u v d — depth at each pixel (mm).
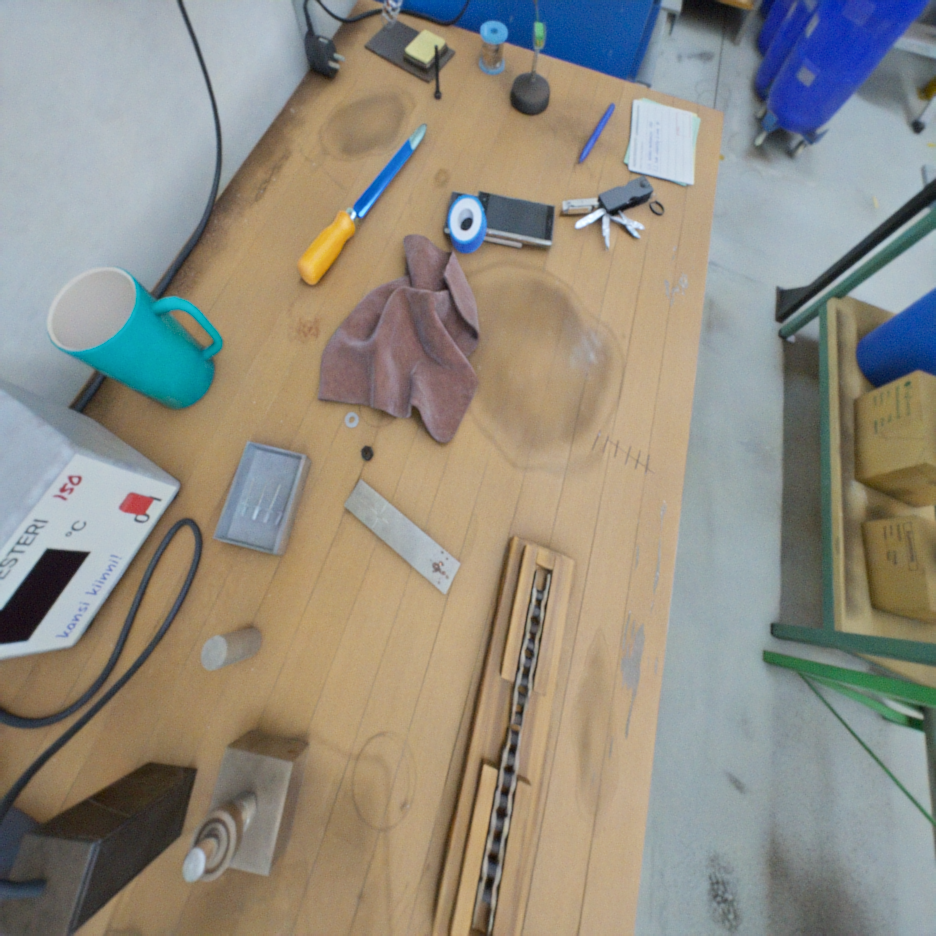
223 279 396
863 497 1034
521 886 233
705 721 1045
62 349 255
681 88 1954
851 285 1204
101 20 302
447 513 323
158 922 236
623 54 528
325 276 400
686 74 1994
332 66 489
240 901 240
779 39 1787
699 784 998
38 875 181
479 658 288
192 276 396
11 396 237
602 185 456
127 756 262
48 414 252
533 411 356
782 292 1516
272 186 440
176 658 282
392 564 308
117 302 301
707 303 1510
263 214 426
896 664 902
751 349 1445
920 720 976
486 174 456
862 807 991
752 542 1208
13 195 281
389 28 519
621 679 286
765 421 1348
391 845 251
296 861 247
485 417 353
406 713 275
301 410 350
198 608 294
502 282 404
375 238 419
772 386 1395
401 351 358
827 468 1091
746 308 1508
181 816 247
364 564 308
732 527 1221
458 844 239
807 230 1654
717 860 948
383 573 306
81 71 298
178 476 327
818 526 1230
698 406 1360
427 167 457
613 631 296
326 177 448
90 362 265
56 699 272
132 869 211
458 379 360
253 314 382
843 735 1043
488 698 265
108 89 318
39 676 276
